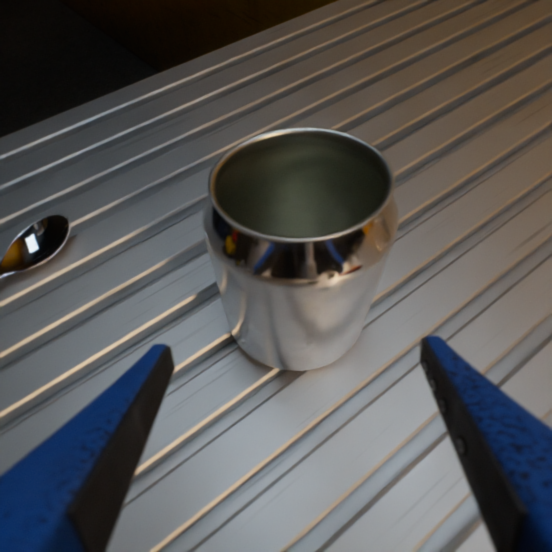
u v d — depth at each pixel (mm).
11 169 313
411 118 334
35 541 68
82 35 2045
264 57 387
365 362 224
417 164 312
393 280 252
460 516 195
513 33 401
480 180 312
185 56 1610
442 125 329
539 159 306
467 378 103
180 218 294
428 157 315
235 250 140
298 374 234
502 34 399
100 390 219
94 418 97
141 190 299
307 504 189
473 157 308
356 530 183
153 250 269
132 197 298
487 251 262
